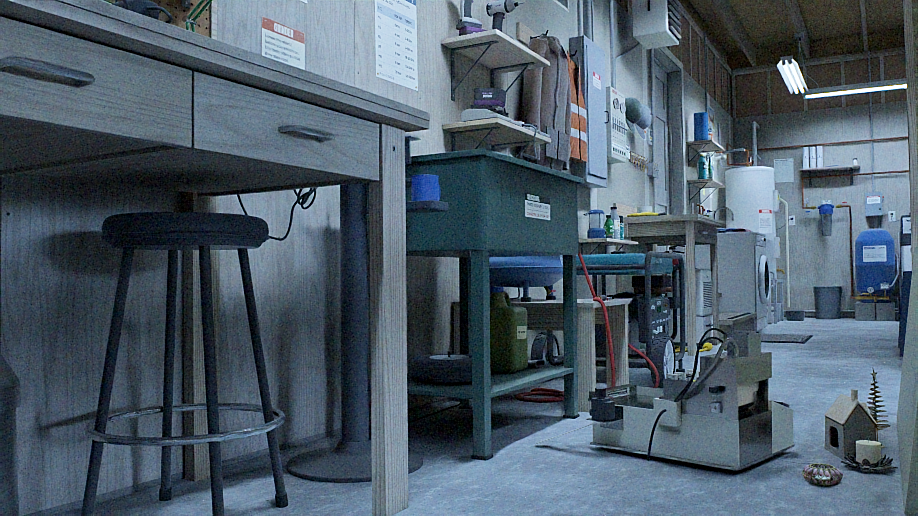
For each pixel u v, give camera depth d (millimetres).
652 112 5902
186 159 1352
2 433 1232
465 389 2245
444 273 3124
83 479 1704
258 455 2191
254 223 1557
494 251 2299
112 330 1511
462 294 2979
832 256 8603
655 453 2091
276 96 1355
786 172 8864
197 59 1146
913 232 4127
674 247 5838
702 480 1889
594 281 4246
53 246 1655
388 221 1652
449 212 2189
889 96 8343
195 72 1195
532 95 3624
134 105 1095
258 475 1986
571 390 2743
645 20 5093
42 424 1623
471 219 2152
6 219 1565
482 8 3471
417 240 2243
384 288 1634
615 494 1781
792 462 2051
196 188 1785
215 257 2002
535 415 2812
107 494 1761
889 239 7981
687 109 7054
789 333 6467
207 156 1322
